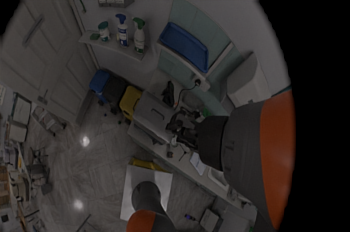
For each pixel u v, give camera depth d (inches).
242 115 2.37
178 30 15.81
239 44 7.38
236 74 11.75
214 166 4.44
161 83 31.97
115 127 64.73
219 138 3.84
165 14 14.82
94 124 64.47
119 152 62.99
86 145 62.61
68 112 46.89
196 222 57.94
